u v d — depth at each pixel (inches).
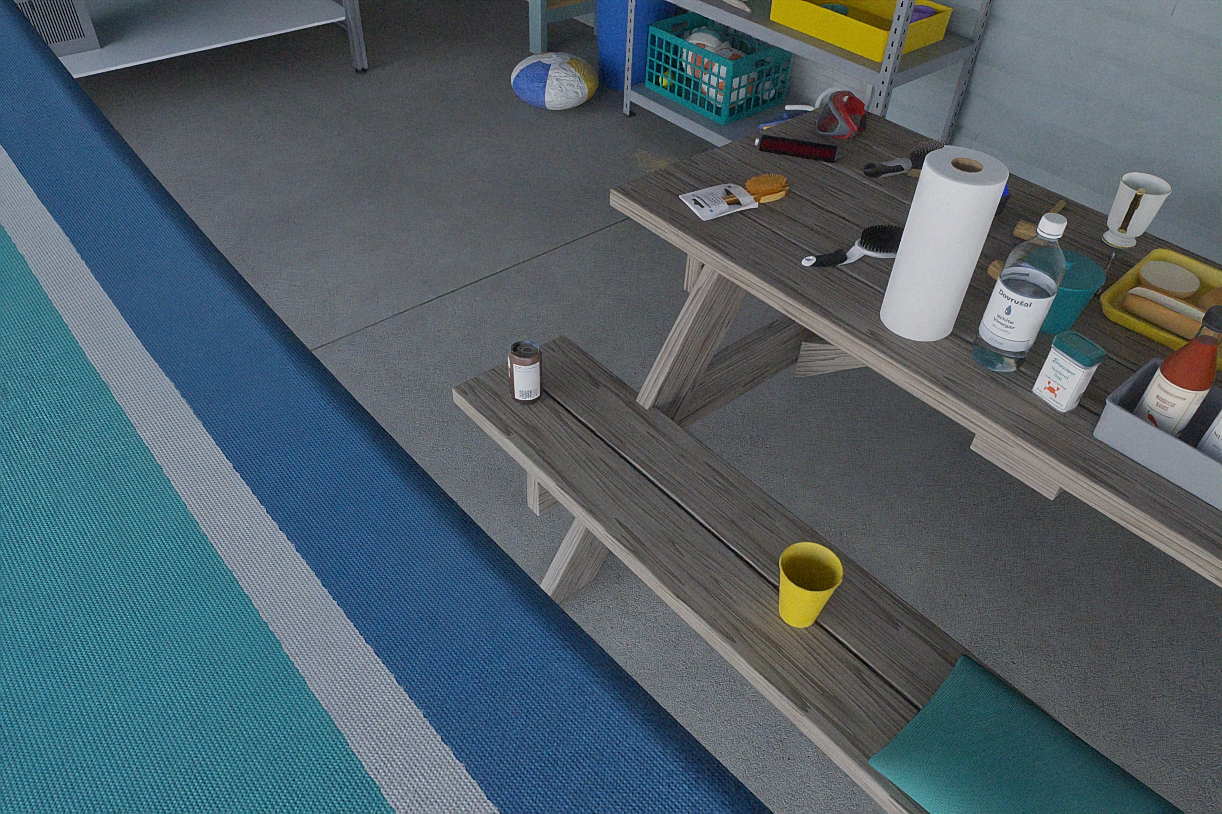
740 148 76.12
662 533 60.62
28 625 21.82
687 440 67.32
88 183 36.06
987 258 64.74
